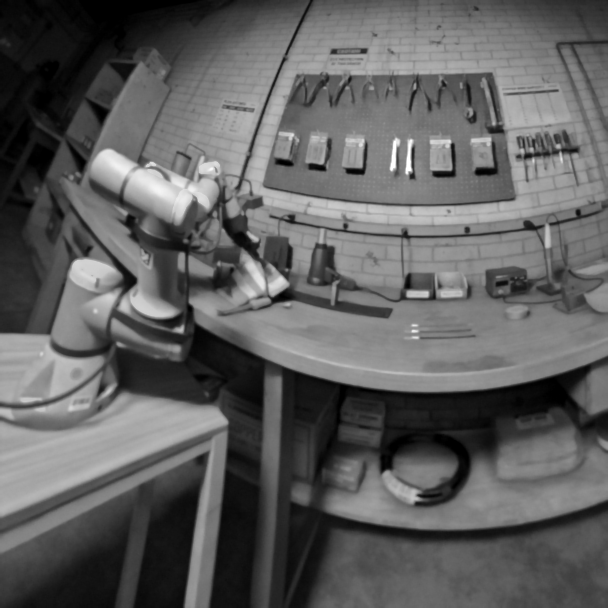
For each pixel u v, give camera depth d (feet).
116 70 4.448
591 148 3.631
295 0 7.217
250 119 4.421
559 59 5.094
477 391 1.115
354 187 3.474
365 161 3.780
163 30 6.871
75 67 5.385
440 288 2.209
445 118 4.268
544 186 3.329
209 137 4.071
